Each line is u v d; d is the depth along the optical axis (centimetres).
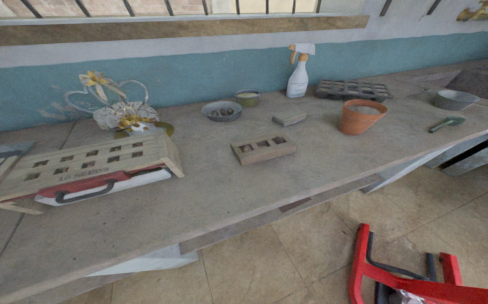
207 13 53.7
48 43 40.2
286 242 98.4
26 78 44.1
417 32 78.2
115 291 81.7
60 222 29.9
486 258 91.9
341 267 89.0
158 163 31.2
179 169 35.4
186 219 30.2
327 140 47.9
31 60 41.7
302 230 103.6
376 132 50.8
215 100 68.3
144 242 27.3
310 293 81.0
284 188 35.3
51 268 24.6
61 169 29.9
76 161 30.6
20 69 42.3
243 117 57.8
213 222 29.8
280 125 53.8
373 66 86.3
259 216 84.2
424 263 90.2
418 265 89.5
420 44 85.3
